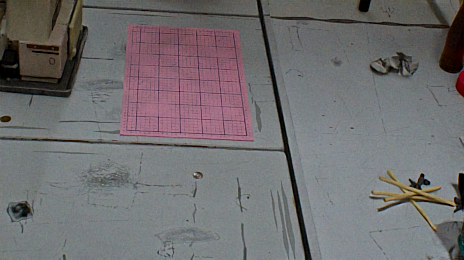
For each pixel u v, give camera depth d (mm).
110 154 1718
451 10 2395
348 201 1678
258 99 1925
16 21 1817
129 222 1560
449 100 2011
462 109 1984
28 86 1872
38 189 1614
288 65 2079
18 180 1631
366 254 1560
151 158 1718
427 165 1796
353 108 1948
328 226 1613
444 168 1793
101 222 1554
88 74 1952
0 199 1583
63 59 1889
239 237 1552
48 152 1707
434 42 2235
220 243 1535
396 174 1761
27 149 1710
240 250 1525
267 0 2352
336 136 1853
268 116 1874
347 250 1565
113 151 1726
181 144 1766
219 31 2159
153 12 2219
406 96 2009
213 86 1948
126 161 1703
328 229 1606
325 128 1874
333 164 1770
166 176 1675
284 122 1871
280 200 1645
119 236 1528
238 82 1970
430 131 1899
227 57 2058
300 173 1727
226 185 1668
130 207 1593
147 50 2054
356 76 2063
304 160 1773
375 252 1567
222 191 1652
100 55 2023
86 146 1733
